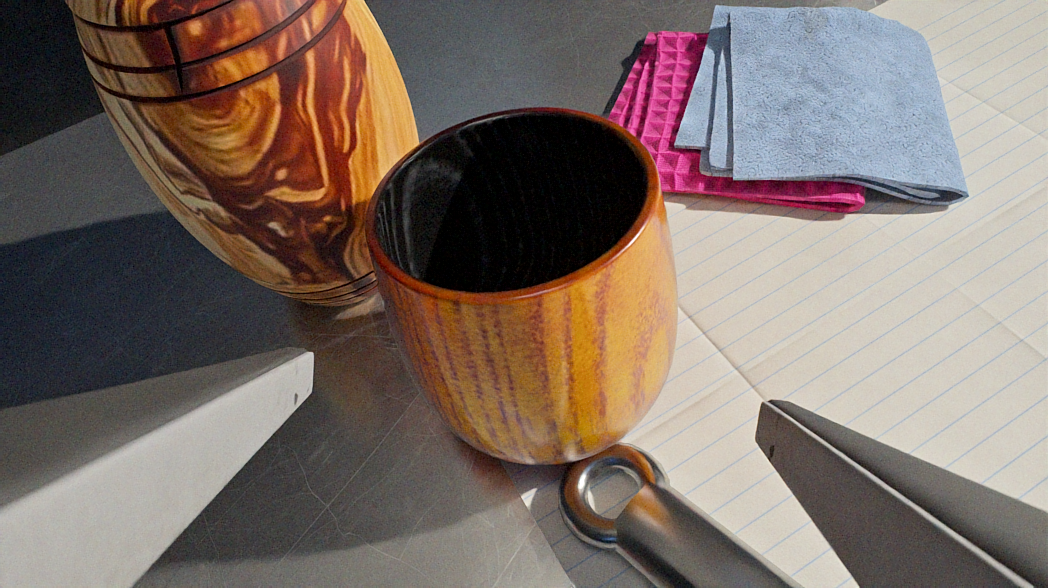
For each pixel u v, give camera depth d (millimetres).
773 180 244
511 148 186
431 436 213
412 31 346
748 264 234
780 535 181
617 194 184
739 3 323
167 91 156
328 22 167
